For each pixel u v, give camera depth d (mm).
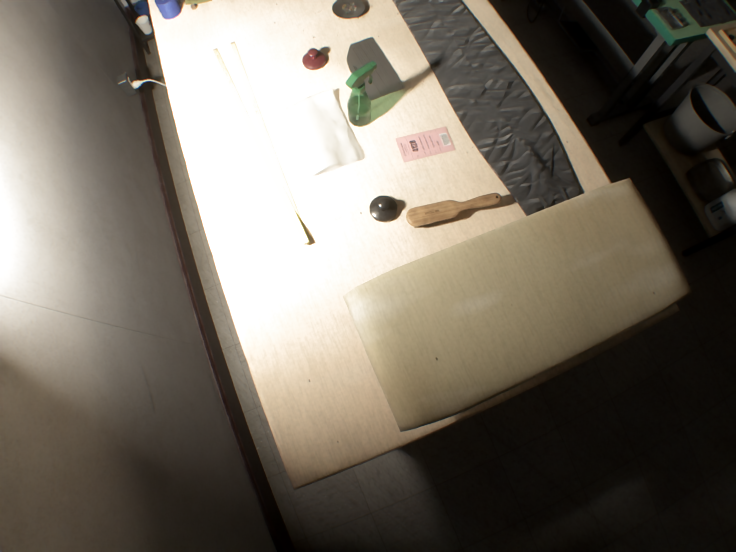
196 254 1965
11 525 494
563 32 2313
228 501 1291
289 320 1000
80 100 1266
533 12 2352
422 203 1073
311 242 1048
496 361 803
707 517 1633
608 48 1814
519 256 856
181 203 2033
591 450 1732
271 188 1086
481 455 1736
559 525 1654
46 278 824
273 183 1089
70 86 1212
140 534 789
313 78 1174
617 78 2229
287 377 967
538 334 815
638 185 2052
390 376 801
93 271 1041
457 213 1026
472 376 796
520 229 869
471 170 1096
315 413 947
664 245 860
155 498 908
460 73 1165
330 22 1231
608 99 1978
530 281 844
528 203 1060
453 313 829
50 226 900
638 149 2107
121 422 911
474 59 1180
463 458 1734
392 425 940
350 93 1159
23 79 926
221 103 1156
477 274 847
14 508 513
